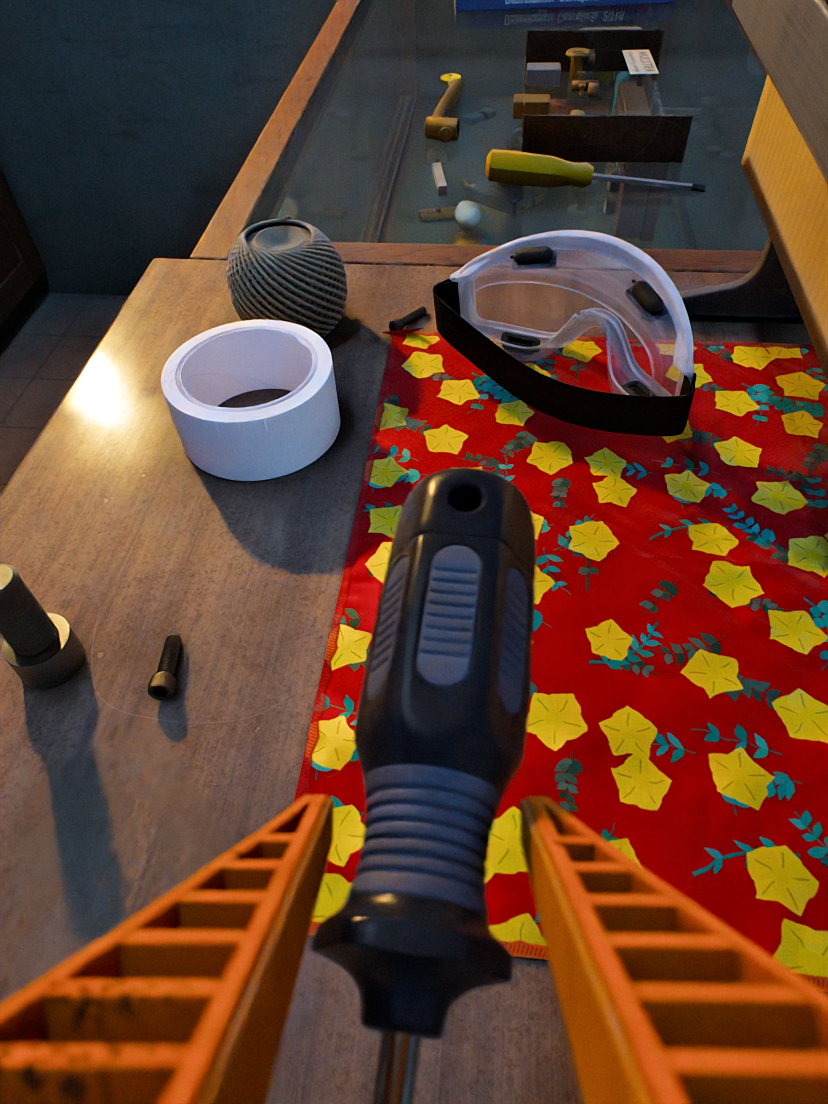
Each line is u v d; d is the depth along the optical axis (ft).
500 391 1.627
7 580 1.050
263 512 1.417
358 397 1.635
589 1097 0.261
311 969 0.916
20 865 1.007
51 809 1.054
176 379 1.445
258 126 6.263
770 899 0.951
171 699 1.163
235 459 1.428
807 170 1.122
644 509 1.392
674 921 0.309
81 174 6.725
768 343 1.713
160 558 1.350
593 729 1.107
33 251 7.245
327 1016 0.884
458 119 2.471
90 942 0.942
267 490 1.455
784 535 1.341
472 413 1.582
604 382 1.640
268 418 1.367
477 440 1.526
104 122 6.370
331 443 1.529
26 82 6.200
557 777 1.059
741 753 1.078
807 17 0.973
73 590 1.308
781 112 1.246
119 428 1.588
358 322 1.823
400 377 1.670
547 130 2.316
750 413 1.559
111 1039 0.243
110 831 1.031
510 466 1.474
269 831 0.389
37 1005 0.241
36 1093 0.210
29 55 6.047
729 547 1.326
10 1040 0.232
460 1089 0.836
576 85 2.464
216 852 1.010
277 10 5.638
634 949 0.275
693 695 1.139
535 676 1.166
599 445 1.509
